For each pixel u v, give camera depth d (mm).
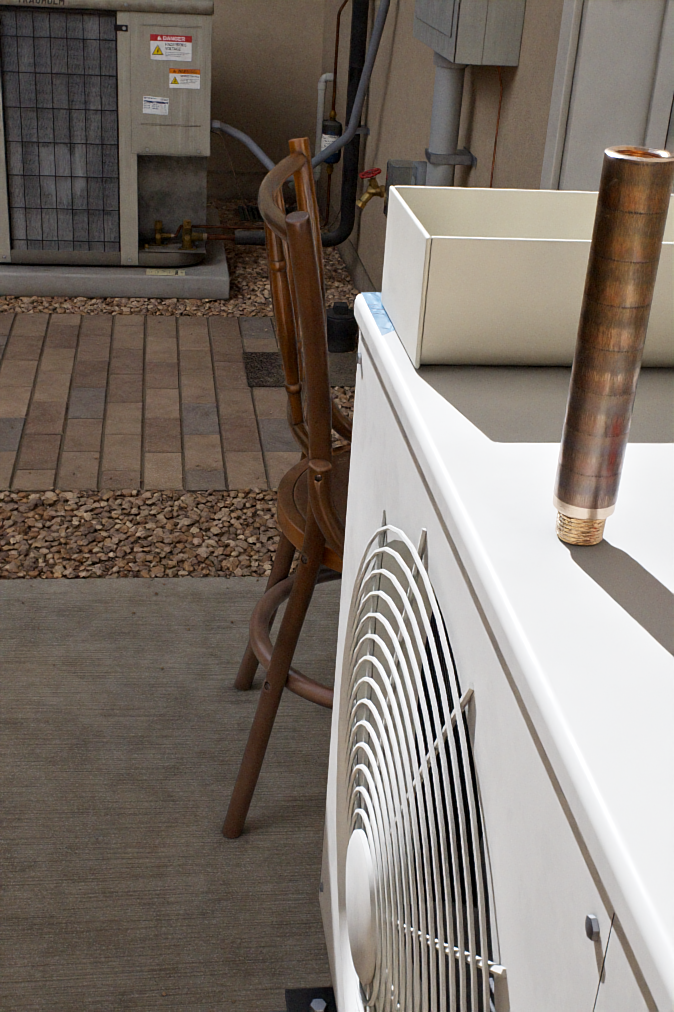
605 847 378
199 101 3767
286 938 1620
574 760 411
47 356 3453
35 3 3585
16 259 3916
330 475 1527
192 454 2932
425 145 3069
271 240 1495
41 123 3764
